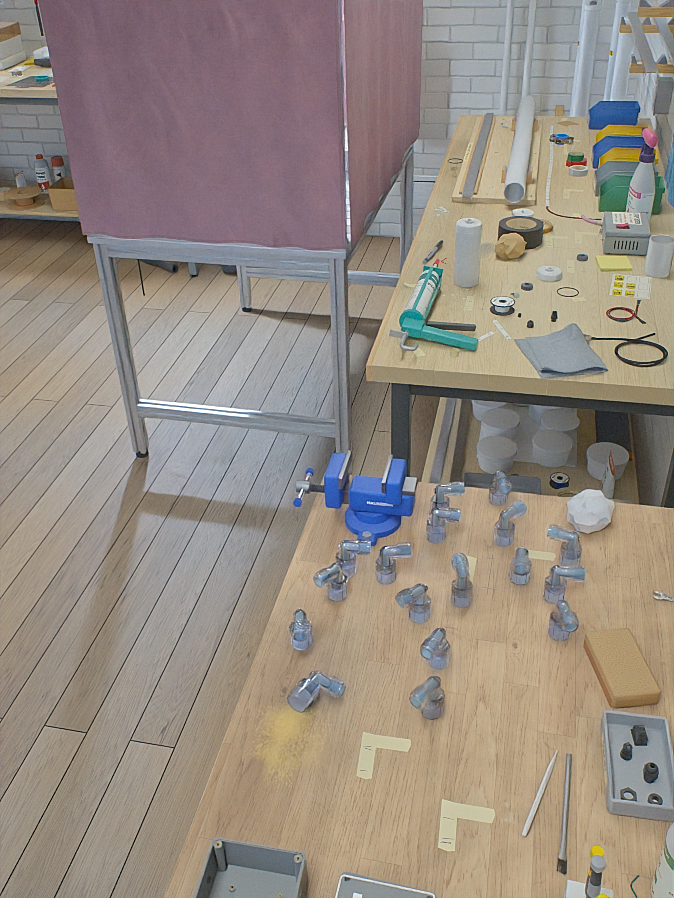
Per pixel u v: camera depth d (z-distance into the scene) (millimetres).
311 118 2315
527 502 1438
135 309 4178
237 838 971
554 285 2117
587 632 1169
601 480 2603
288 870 926
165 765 2104
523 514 1413
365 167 2615
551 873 926
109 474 3087
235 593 2577
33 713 2244
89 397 3524
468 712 1099
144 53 2323
